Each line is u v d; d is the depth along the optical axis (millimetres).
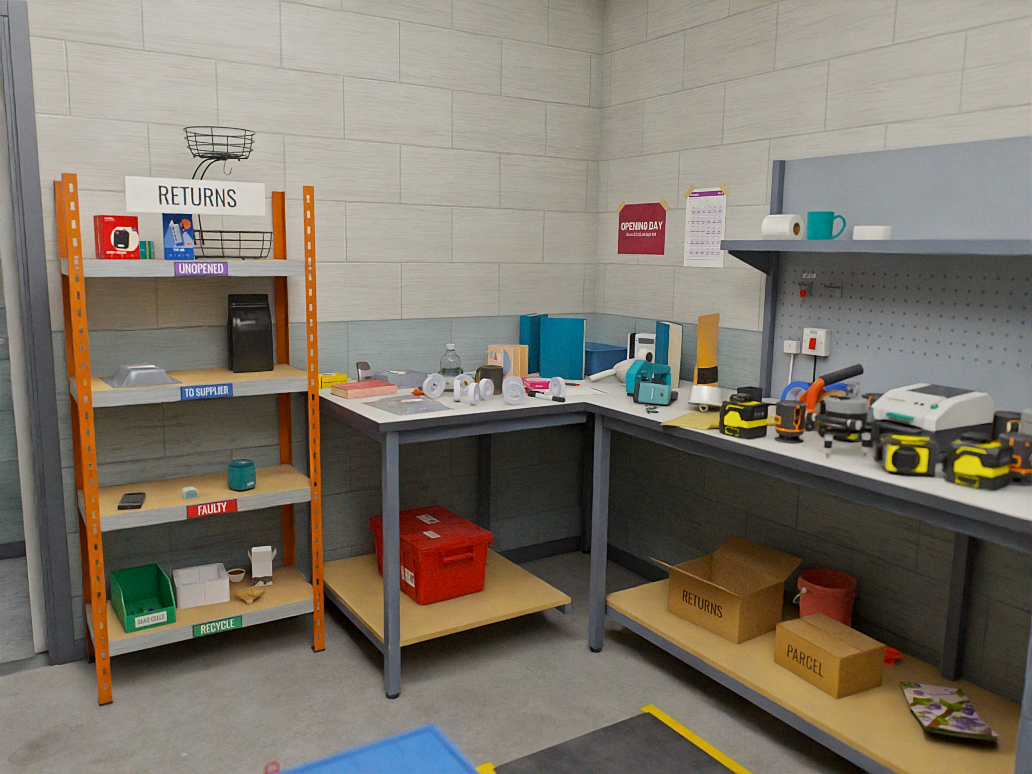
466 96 3331
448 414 2590
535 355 3488
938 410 2051
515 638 3065
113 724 2480
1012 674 2335
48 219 2630
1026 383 2233
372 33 3093
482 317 3515
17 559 3761
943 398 2088
